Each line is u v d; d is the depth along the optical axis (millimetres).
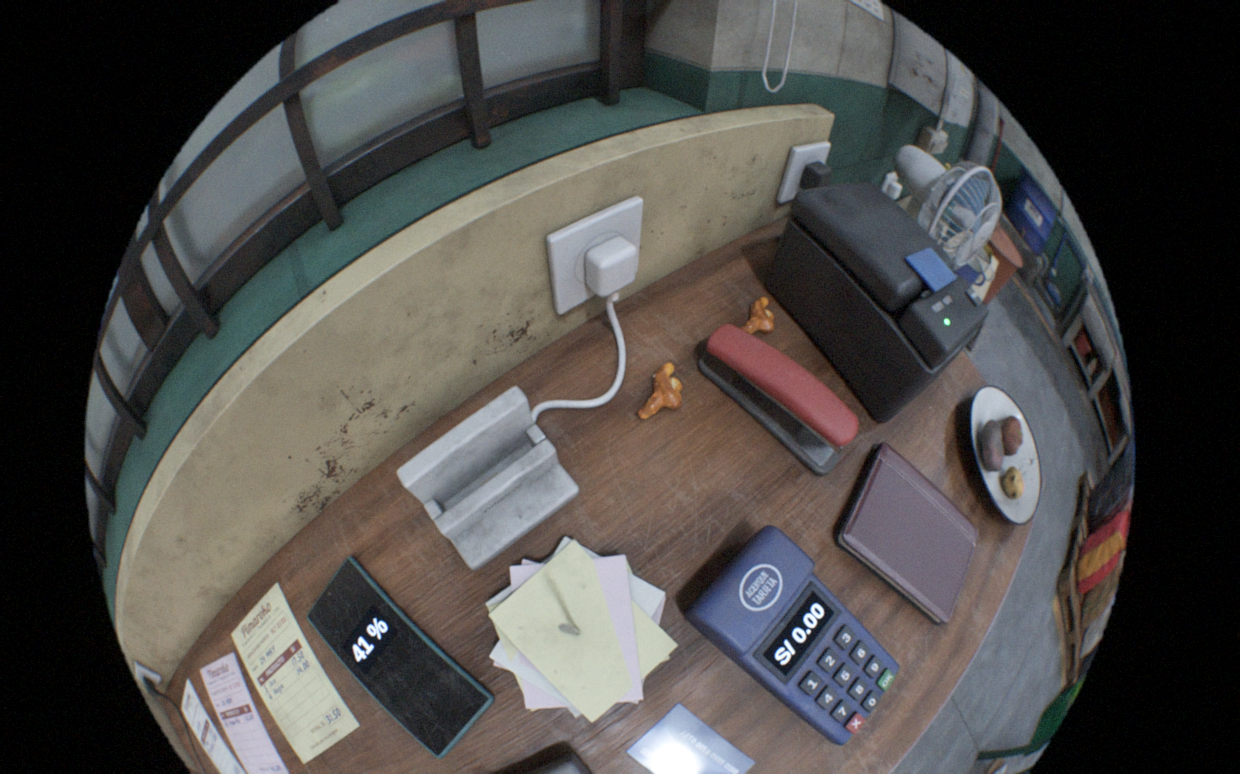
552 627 292
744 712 293
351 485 353
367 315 243
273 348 209
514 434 328
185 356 213
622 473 364
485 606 323
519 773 272
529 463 323
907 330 296
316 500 329
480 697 286
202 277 198
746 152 343
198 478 201
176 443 185
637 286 425
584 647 288
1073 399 1648
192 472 193
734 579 285
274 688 276
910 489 342
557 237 293
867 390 372
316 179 200
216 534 245
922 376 301
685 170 322
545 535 345
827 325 381
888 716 280
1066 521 1309
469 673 303
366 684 282
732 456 370
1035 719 847
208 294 206
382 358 279
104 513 138
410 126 245
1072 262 1355
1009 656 1092
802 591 296
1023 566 1248
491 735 284
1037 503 322
